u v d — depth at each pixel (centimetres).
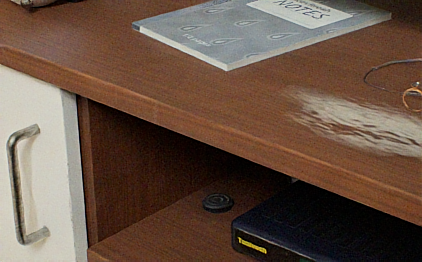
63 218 104.2
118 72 93.0
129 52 97.2
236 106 86.2
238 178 116.5
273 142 80.3
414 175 75.2
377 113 84.5
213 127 83.8
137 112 89.4
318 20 102.1
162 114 87.4
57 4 109.6
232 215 109.4
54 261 107.8
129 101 89.7
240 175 117.1
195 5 106.6
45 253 108.4
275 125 82.9
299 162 78.7
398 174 75.3
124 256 102.7
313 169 78.0
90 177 102.5
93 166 101.8
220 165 116.1
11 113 104.4
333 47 97.5
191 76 91.9
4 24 104.5
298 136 81.1
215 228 107.1
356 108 85.2
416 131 81.3
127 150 104.7
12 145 100.1
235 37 98.4
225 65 92.8
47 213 105.8
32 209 107.4
